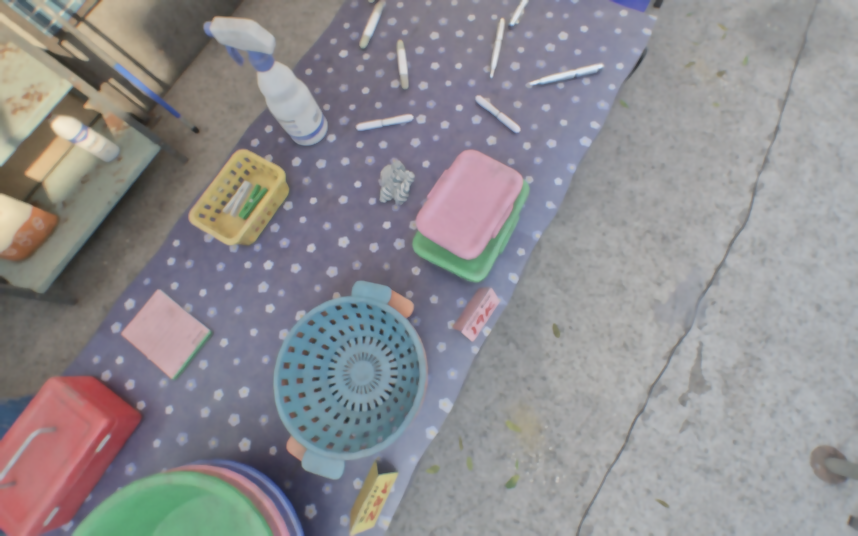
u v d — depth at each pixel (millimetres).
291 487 588
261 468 600
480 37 788
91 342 685
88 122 1581
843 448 1175
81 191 1512
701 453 1207
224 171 692
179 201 1645
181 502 529
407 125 746
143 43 1637
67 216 1486
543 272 1412
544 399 1293
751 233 1379
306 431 527
